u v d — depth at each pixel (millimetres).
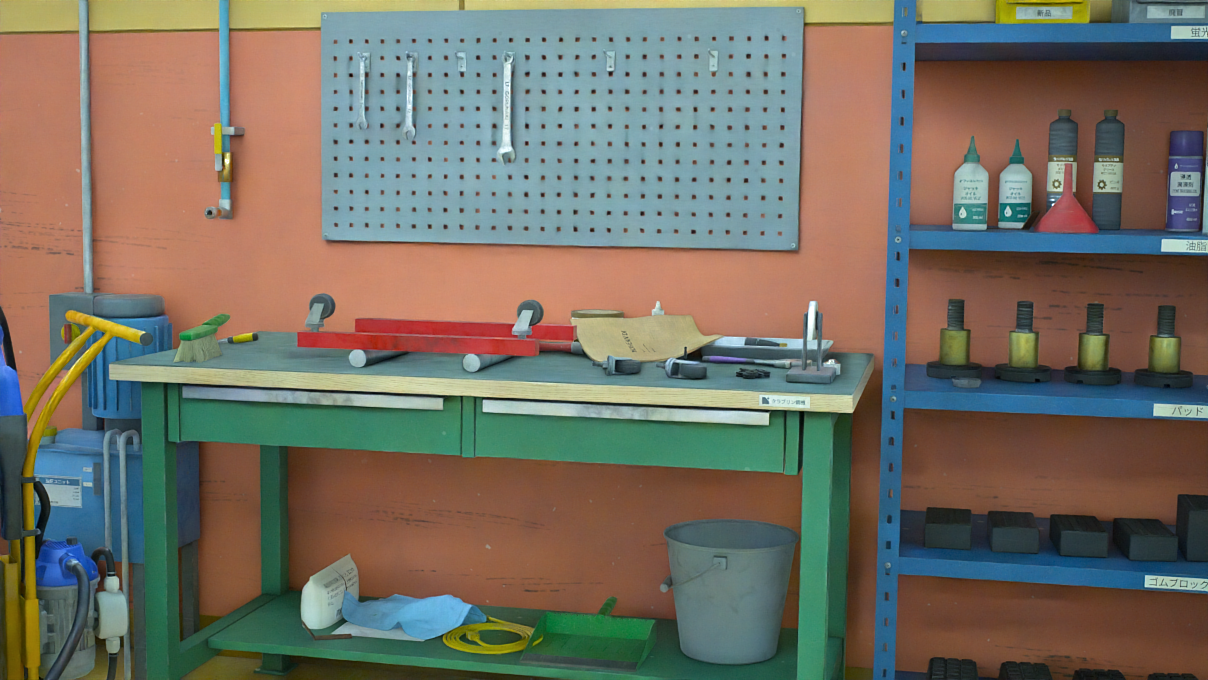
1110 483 3322
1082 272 3294
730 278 3461
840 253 3402
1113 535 3127
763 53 3381
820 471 2828
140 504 3515
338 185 3626
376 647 3282
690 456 2879
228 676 3677
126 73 3736
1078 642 3369
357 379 2956
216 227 3722
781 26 3367
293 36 3633
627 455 2905
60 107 3783
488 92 3525
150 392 3110
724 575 3146
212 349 3180
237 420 3074
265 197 3687
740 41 3390
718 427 2862
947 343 3154
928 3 3313
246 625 3428
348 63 3592
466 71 3532
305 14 3624
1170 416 2860
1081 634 3366
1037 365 3133
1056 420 3335
